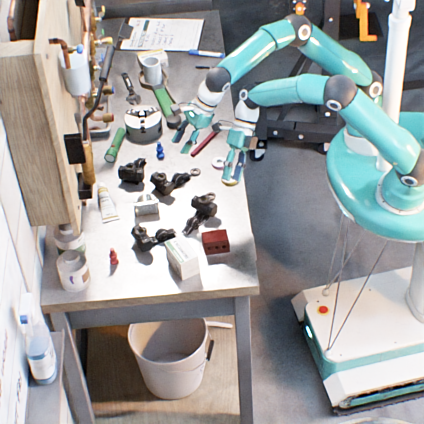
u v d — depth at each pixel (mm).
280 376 3443
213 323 3353
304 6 3882
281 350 3529
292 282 3776
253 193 4174
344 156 2874
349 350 3240
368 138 2464
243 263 2643
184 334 3241
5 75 2184
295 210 4081
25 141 2326
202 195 2760
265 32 2580
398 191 2607
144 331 3185
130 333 3087
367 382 3216
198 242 2712
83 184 2569
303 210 4078
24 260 2402
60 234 2640
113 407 3159
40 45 2137
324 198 4127
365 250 3885
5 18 2434
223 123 3110
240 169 2645
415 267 3235
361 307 3378
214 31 3519
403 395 3339
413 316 3336
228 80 2545
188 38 3484
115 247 2714
